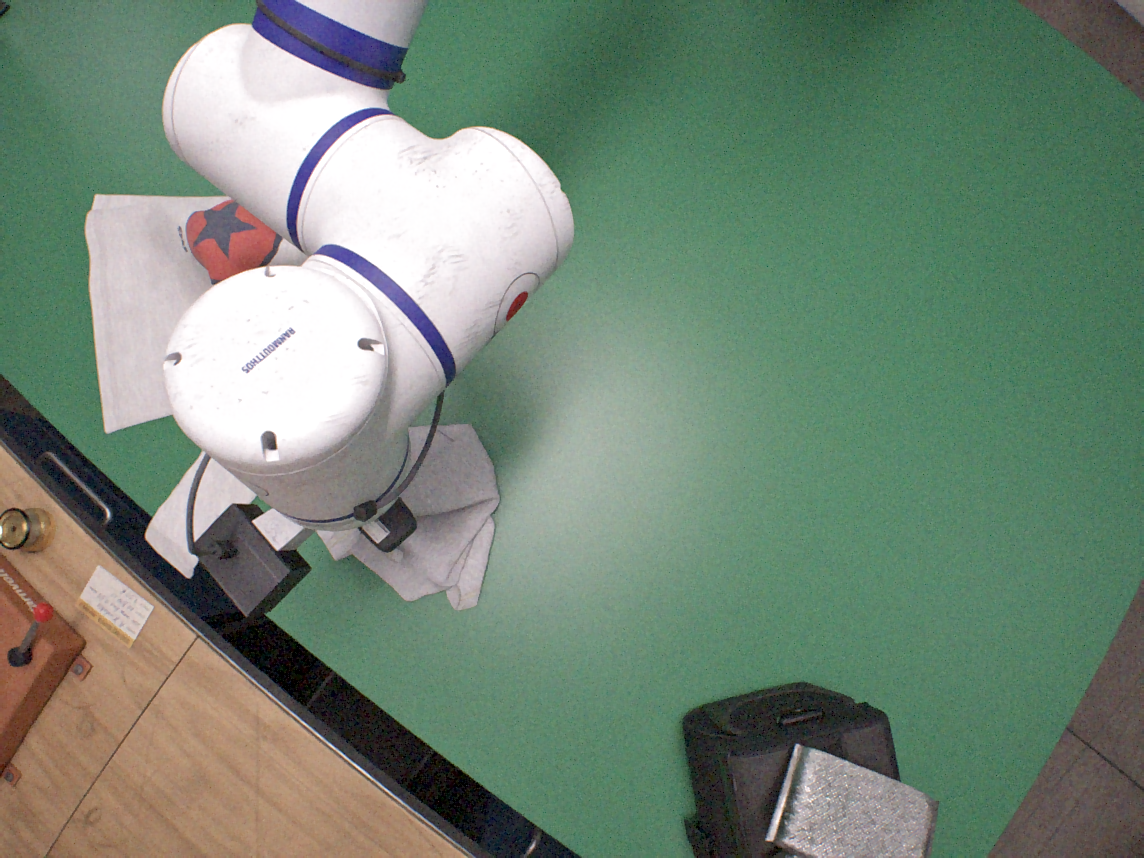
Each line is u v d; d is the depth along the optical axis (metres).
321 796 0.659
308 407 0.263
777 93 0.778
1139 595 1.559
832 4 0.801
